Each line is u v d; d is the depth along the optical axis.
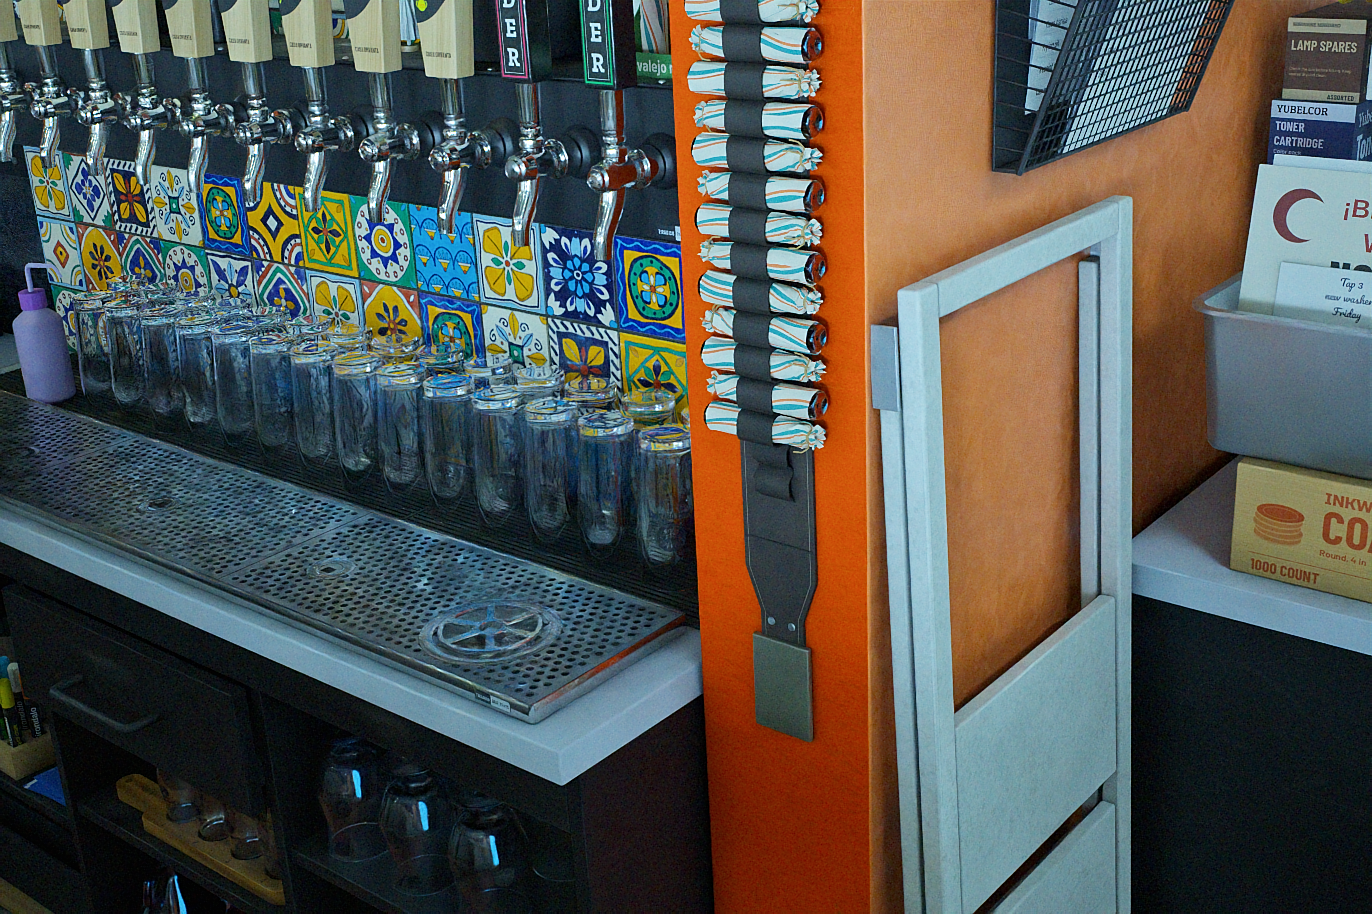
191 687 1.798
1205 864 1.774
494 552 1.758
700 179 1.318
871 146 1.245
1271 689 1.657
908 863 1.462
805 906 1.549
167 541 1.828
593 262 1.802
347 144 1.733
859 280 1.281
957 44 1.313
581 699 1.492
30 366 2.321
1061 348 1.571
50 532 1.918
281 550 1.790
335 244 2.084
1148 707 1.758
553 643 1.556
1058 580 1.672
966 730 1.436
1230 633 1.667
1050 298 1.531
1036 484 1.587
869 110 1.234
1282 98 1.808
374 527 1.875
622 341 1.811
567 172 1.546
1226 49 1.738
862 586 1.379
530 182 1.520
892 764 1.470
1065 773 1.610
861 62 1.218
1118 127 1.498
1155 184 1.665
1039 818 1.578
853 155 1.248
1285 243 1.589
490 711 1.479
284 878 1.858
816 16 1.230
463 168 1.585
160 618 1.840
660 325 1.768
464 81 1.651
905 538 1.352
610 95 1.432
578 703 1.485
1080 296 1.569
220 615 1.702
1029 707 1.527
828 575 1.399
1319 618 1.578
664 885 1.576
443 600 1.654
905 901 1.480
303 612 1.644
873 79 1.230
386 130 1.638
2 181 2.586
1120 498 1.610
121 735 1.946
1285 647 1.633
